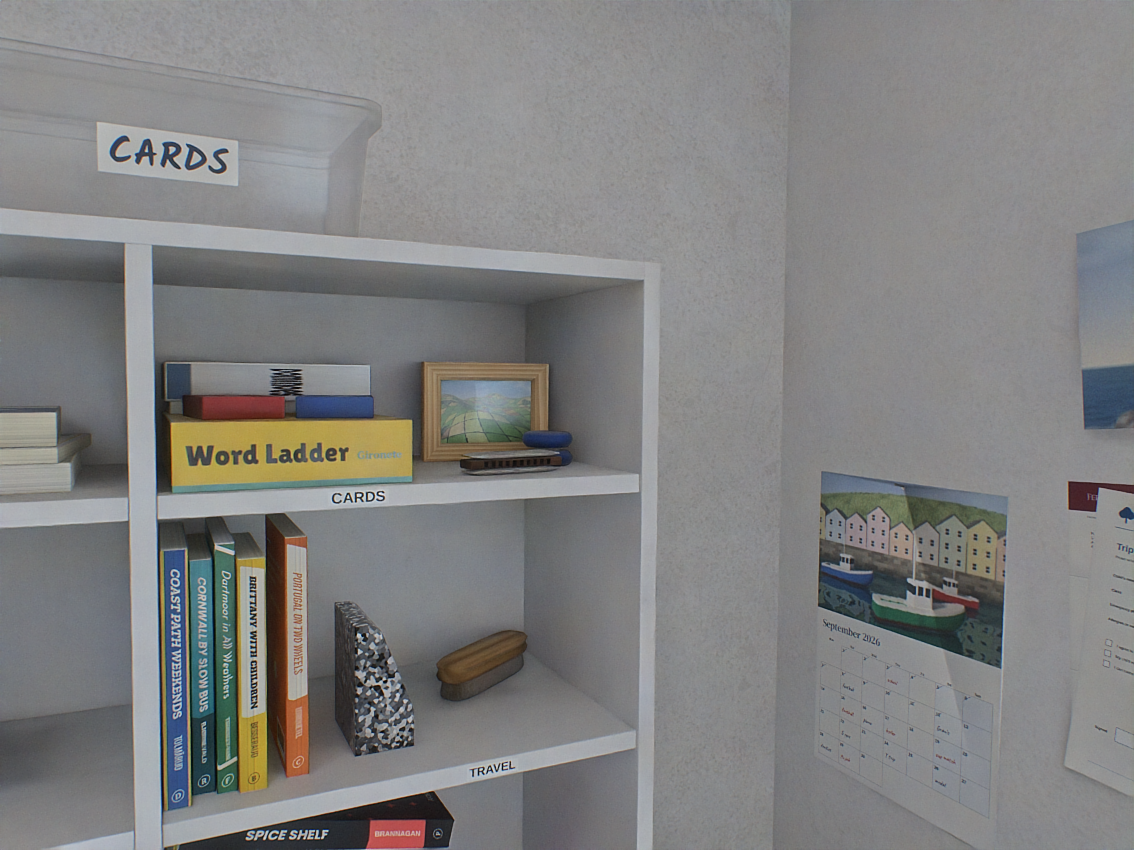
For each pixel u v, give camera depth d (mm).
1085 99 871
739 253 1250
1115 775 851
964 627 1008
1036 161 920
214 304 915
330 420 706
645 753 842
